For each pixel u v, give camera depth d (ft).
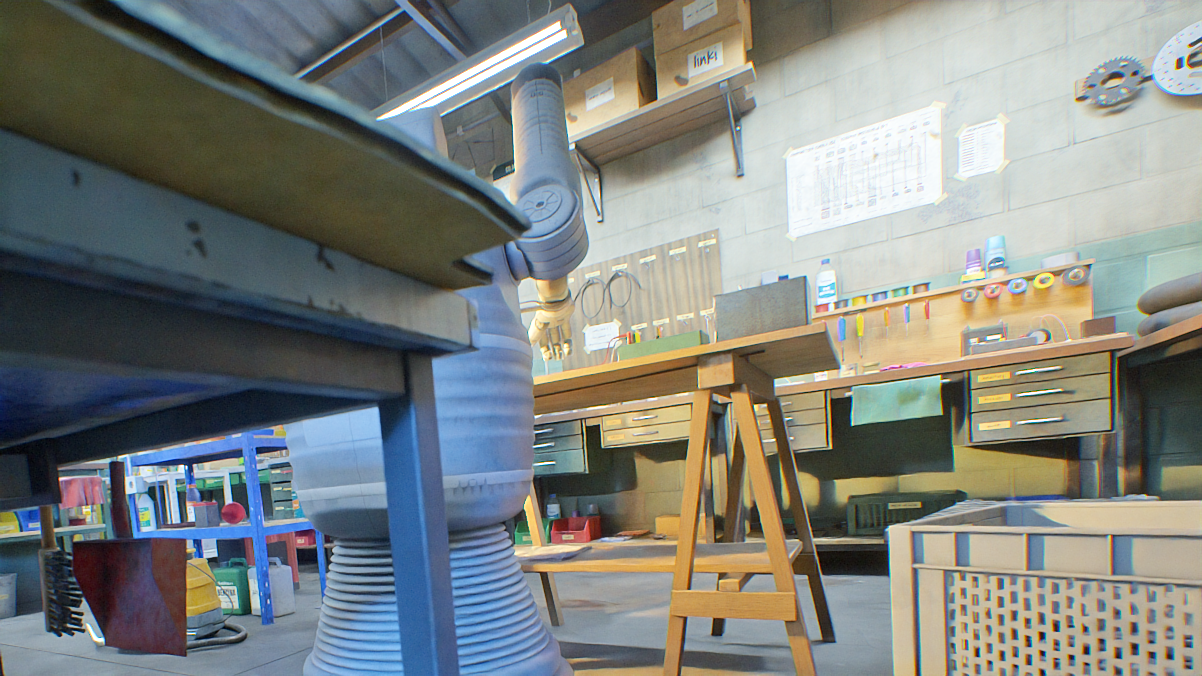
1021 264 8.988
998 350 7.825
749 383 4.954
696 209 11.292
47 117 0.842
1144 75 8.099
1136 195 8.299
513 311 3.694
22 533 12.373
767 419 9.347
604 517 12.891
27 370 1.783
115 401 2.401
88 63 0.731
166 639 3.042
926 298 9.180
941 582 3.289
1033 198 8.845
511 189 3.743
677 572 4.863
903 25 9.424
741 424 4.496
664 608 8.061
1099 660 3.037
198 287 1.130
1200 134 7.938
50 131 0.877
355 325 1.485
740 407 4.487
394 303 1.554
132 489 10.722
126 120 0.854
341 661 3.635
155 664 7.567
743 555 5.334
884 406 8.287
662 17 10.197
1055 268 8.367
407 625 1.874
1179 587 2.574
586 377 5.034
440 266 1.543
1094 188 8.505
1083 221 8.597
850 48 9.806
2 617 12.341
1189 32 7.797
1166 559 2.597
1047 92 8.654
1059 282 8.388
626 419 10.790
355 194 1.141
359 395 1.701
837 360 5.426
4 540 12.128
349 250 1.411
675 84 10.151
